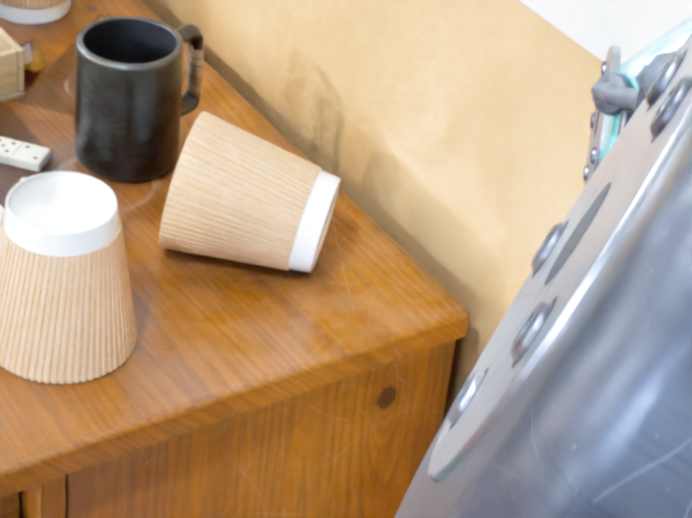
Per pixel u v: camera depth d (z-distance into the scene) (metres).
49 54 1.513
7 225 1.132
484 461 0.172
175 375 1.185
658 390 0.156
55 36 1.539
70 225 1.125
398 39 1.307
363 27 1.344
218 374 1.190
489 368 0.214
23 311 1.144
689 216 0.158
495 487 0.167
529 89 1.186
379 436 1.319
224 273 1.282
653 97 0.216
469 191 1.279
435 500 0.193
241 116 1.460
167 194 1.358
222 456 1.230
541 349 0.179
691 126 0.175
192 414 1.165
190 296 1.256
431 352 1.298
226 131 1.257
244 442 1.235
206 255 1.280
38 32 1.542
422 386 1.314
